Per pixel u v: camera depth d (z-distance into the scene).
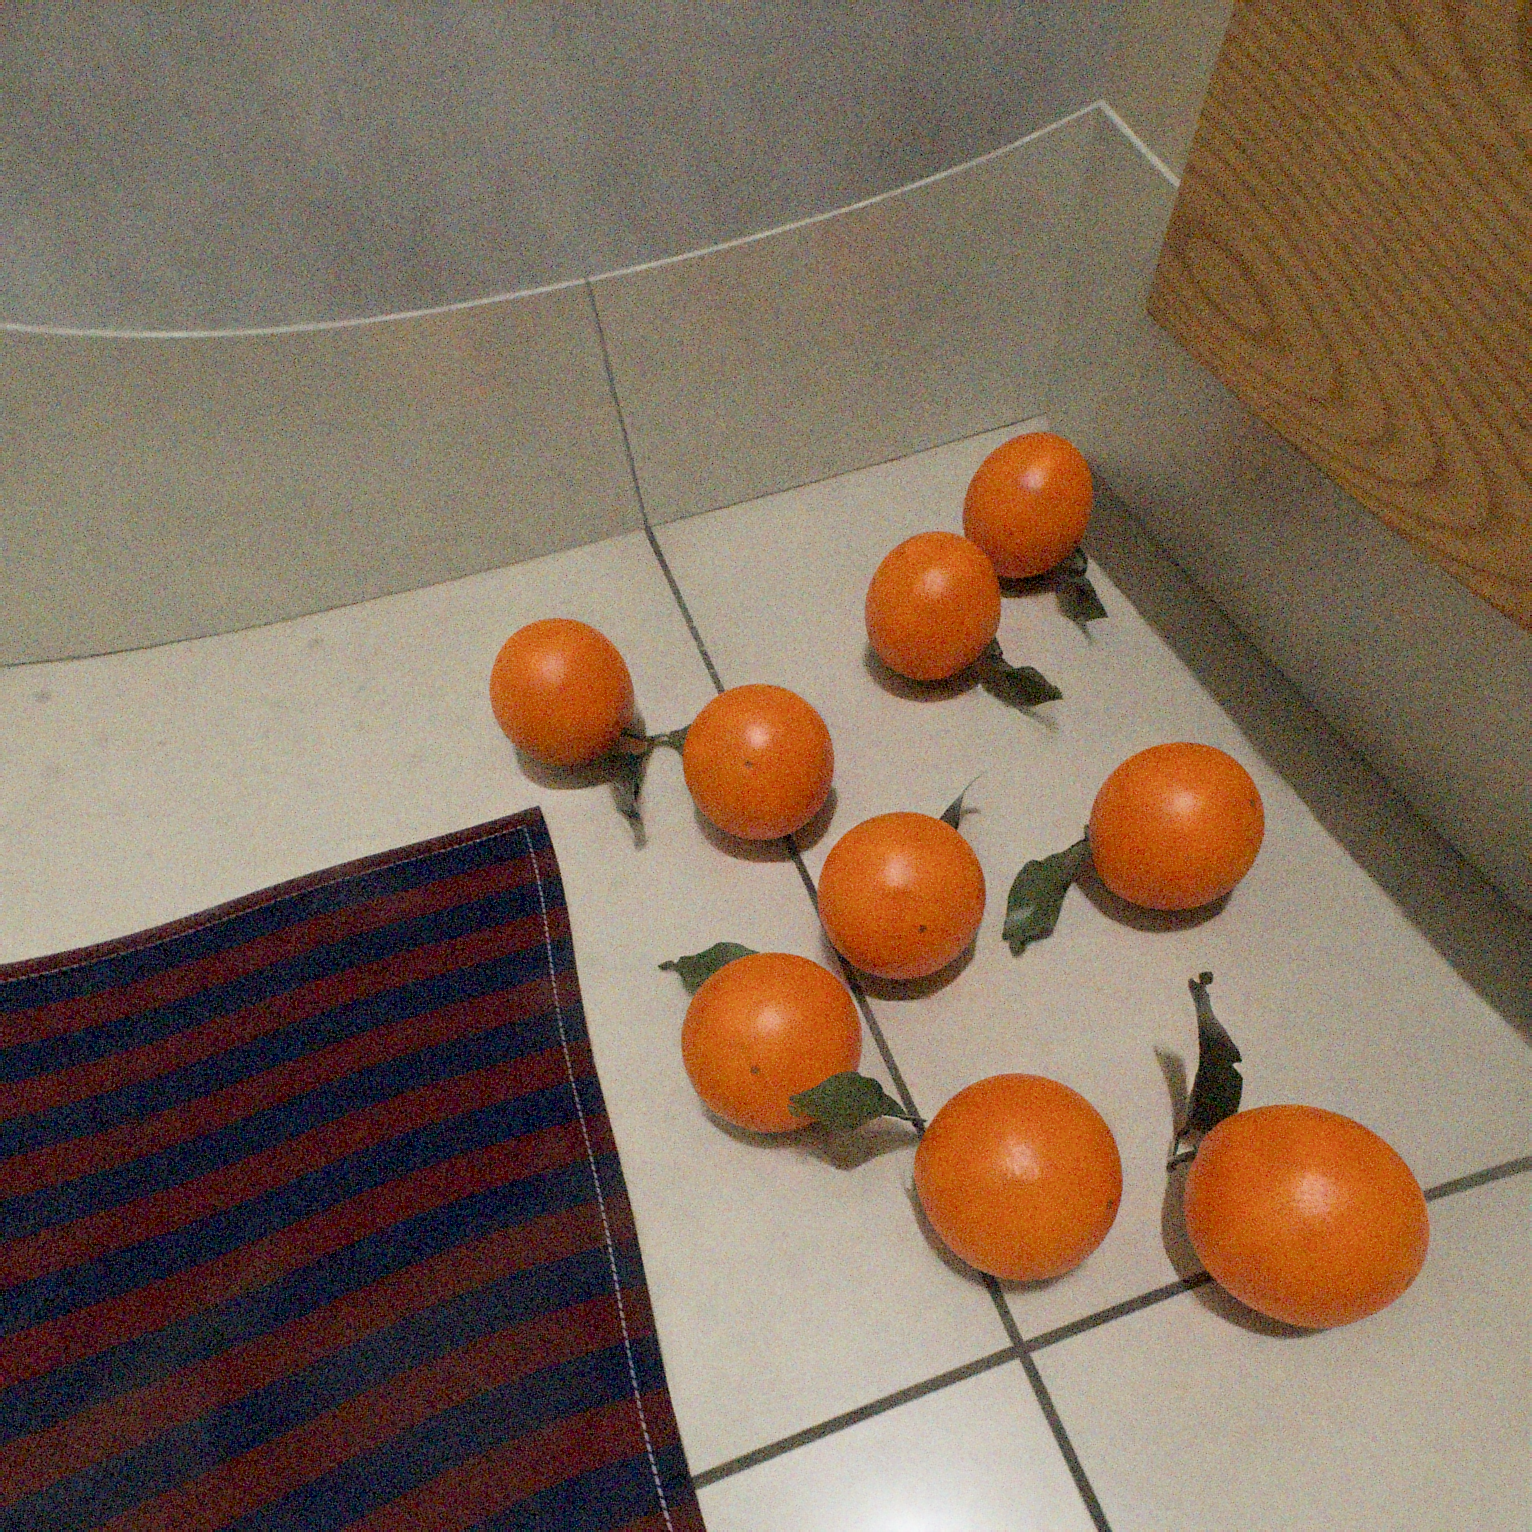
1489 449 0.299
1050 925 0.391
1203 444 0.473
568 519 0.549
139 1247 0.354
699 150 0.452
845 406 0.552
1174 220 0.391
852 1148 0.356
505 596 0.545
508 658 0.420
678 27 0.429
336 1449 0.313
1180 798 0.353
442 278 0.453
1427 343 0.310
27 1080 0.394
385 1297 0.337
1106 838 0.372
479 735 0.487
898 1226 0.340
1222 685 0.469
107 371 0.450
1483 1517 0.289
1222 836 0.353
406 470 0.503
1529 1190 0.334
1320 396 0.344
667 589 0.539
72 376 0.450
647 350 0.495
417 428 0.490
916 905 0.344
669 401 0.517
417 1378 0.322
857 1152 0.356
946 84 0.470
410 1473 0.308
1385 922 0.392
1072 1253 0.290
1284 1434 0.299
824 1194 0.348
